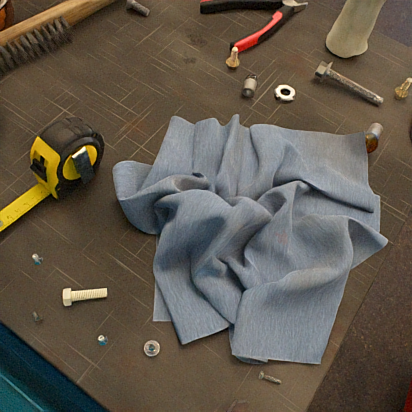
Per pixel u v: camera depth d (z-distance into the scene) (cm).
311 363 37.3
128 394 34.8
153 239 41.6
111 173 44.7
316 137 49.3
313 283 37.2
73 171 40.7
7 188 42.8
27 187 43.0
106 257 40.3
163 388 35.3
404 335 131.1
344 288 41.0
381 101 52.2
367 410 119.9
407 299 136.9
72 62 51.7
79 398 63.7
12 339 69.9
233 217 35.9
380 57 57.3
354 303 40.3
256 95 51.9
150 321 37.8
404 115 52.6
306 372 36.9
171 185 38.6
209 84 52.1
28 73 50.3
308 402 35.8
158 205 39.3
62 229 41.2
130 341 36.8
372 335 130.2
